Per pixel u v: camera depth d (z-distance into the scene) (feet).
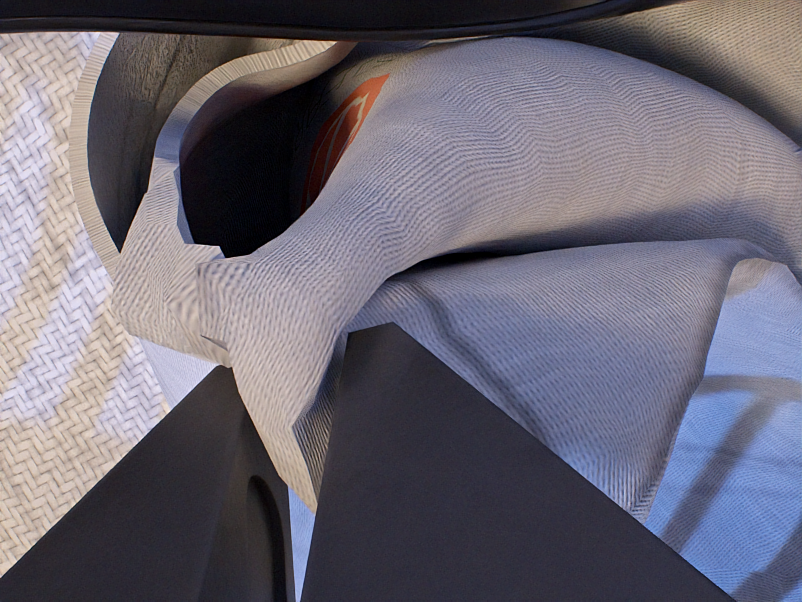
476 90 0.635
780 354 0.851
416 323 0.544
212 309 0.502
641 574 0.390
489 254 0.813
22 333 1.176
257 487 0.503
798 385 0.904
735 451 0.998
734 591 1.049
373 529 0.435
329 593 0.420
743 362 0.890
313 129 0.860
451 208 0.569
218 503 0.467
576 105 0.662
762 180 0.753
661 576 0.387
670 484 1.022
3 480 1.212
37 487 1.206
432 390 0.478
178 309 0.514
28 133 1.135
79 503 0.489
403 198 0.551
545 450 0.439
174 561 0.451
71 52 1.111
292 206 0.894
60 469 1.197
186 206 0.879
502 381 0.544
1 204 1.154
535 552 0.408
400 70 0.727
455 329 0.548
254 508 0.497
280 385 0.485
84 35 1.105
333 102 0.841
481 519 0.425
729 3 0.872
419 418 0.469
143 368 1.158
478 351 0.547
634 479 0.558
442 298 0.556
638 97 0.699
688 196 0.724
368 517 0.440
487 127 0.610
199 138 0.798
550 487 0.426
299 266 0.504
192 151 0.811
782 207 0.766
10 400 1.193
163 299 0.529
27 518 1.215
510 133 0.619
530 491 0.428
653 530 1.034
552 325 0.563
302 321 0.492
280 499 0.511
